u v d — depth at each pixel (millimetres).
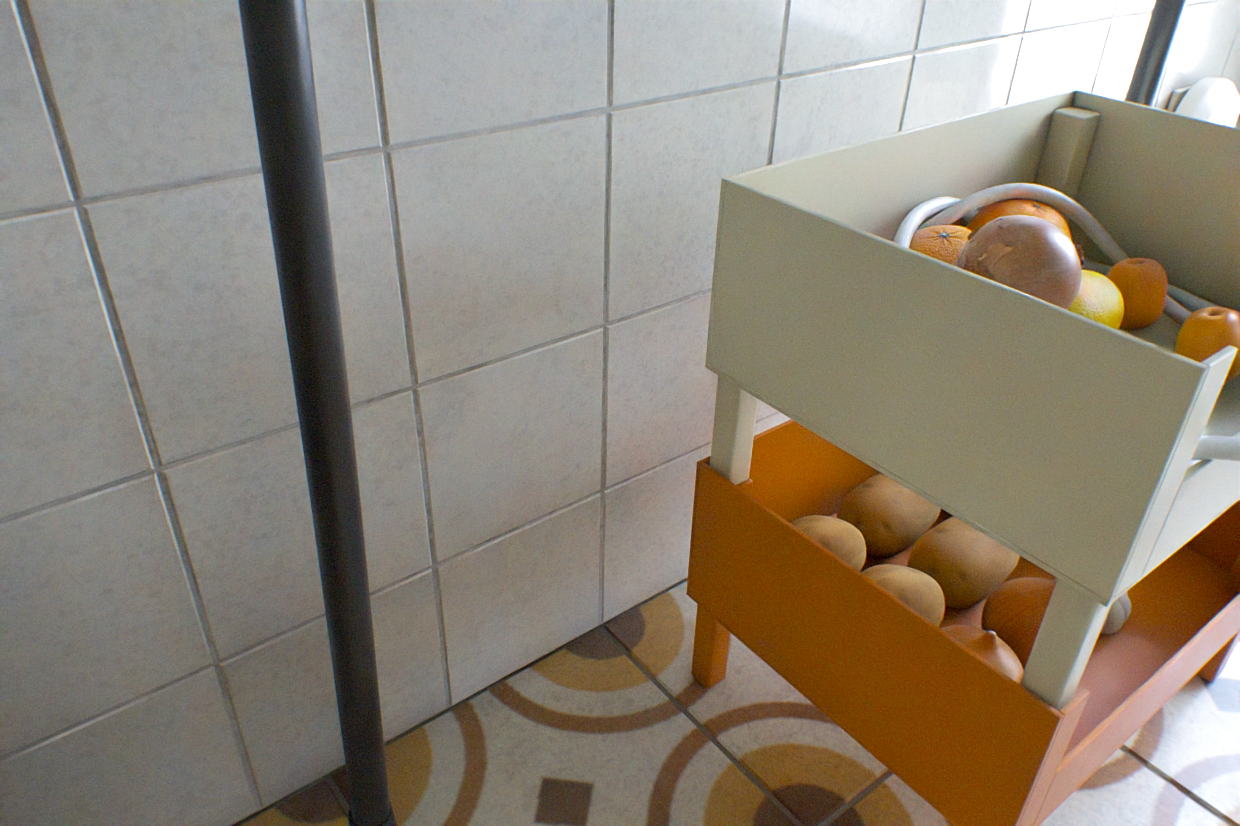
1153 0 941
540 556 740
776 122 687
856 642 597
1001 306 438
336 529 493
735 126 663
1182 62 1039
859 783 708
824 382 544
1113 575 438
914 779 596
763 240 546
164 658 567
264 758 654
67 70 404
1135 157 735
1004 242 567
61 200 425
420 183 531
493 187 561
